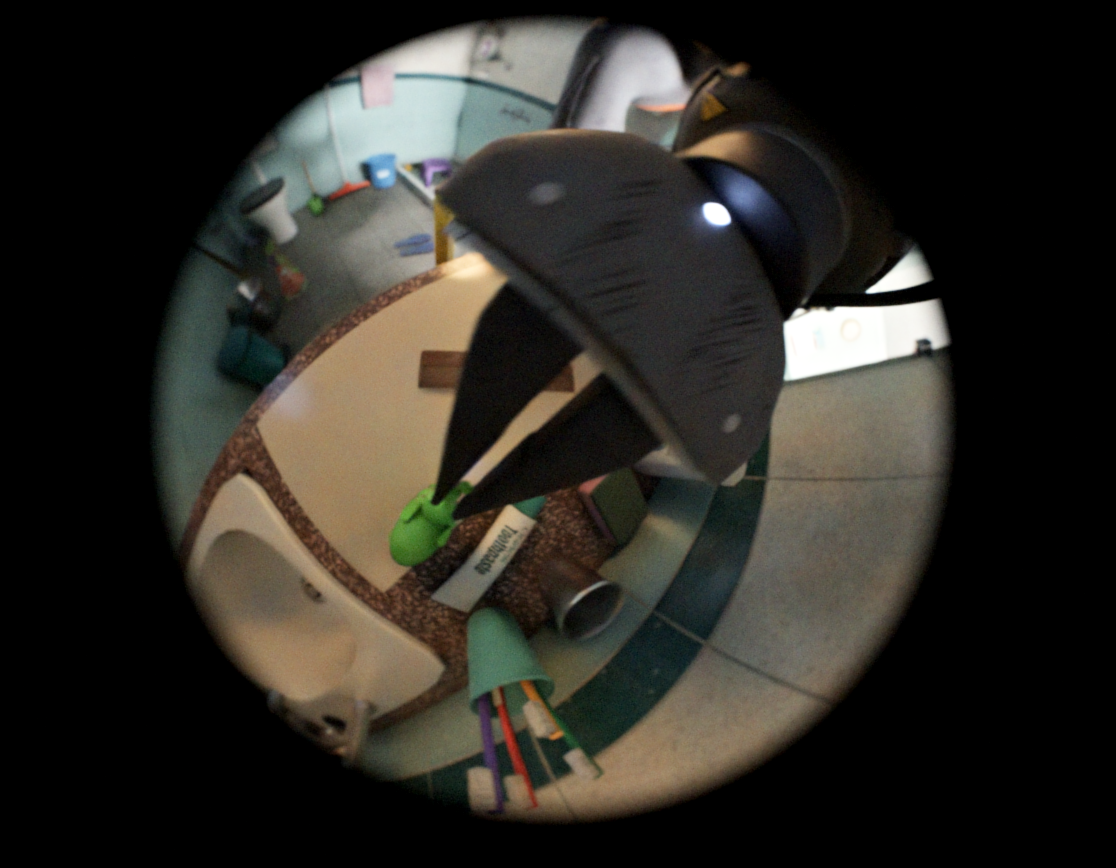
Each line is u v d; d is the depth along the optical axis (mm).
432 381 167
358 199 559
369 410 140
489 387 53
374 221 662
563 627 123
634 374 51
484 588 148
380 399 145
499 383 52
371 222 652
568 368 233
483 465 184
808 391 156
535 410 213
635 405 59
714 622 86
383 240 713
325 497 107
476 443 64
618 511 211
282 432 88
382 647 85
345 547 107
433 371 168
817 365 1236
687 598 123
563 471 65
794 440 145
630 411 52
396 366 155
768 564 89
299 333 496
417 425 160
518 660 92
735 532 141
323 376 116
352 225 583
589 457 60
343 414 126
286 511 80
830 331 890
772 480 144
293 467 92
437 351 170
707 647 71
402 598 123
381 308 148
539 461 64
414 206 794
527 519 164
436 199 202
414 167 720
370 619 92
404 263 790
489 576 143
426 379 164
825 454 97
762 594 74
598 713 58
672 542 192
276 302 378
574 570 161
